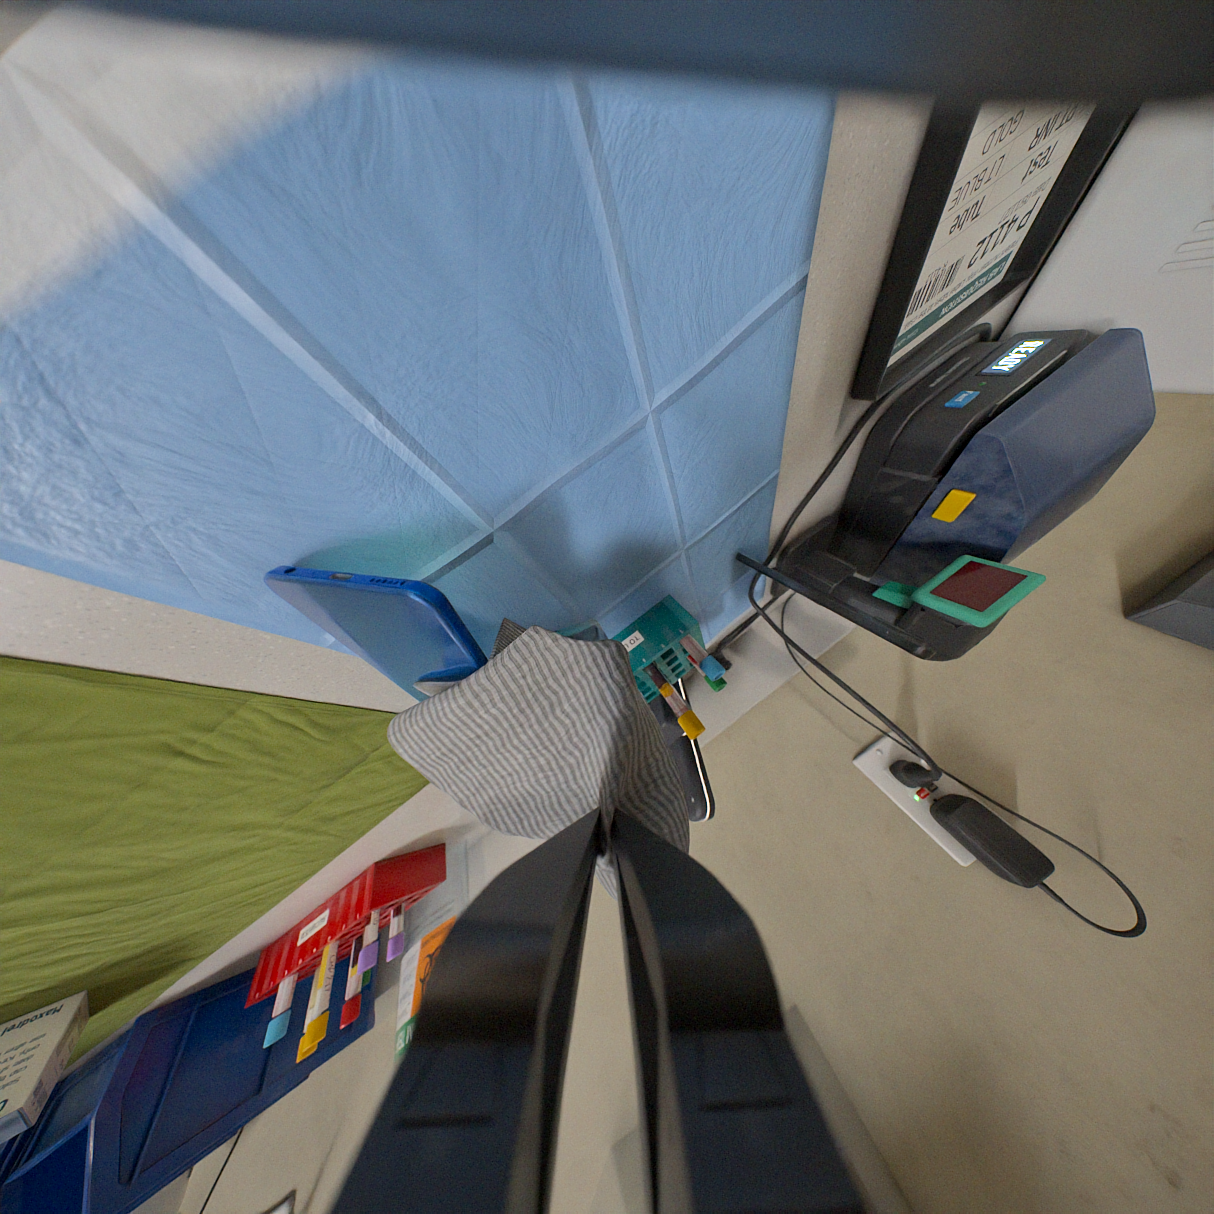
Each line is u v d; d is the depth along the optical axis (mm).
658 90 79
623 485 157
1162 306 191
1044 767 282
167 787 139
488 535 137
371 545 115
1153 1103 191
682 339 124
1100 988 217
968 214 152
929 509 249
